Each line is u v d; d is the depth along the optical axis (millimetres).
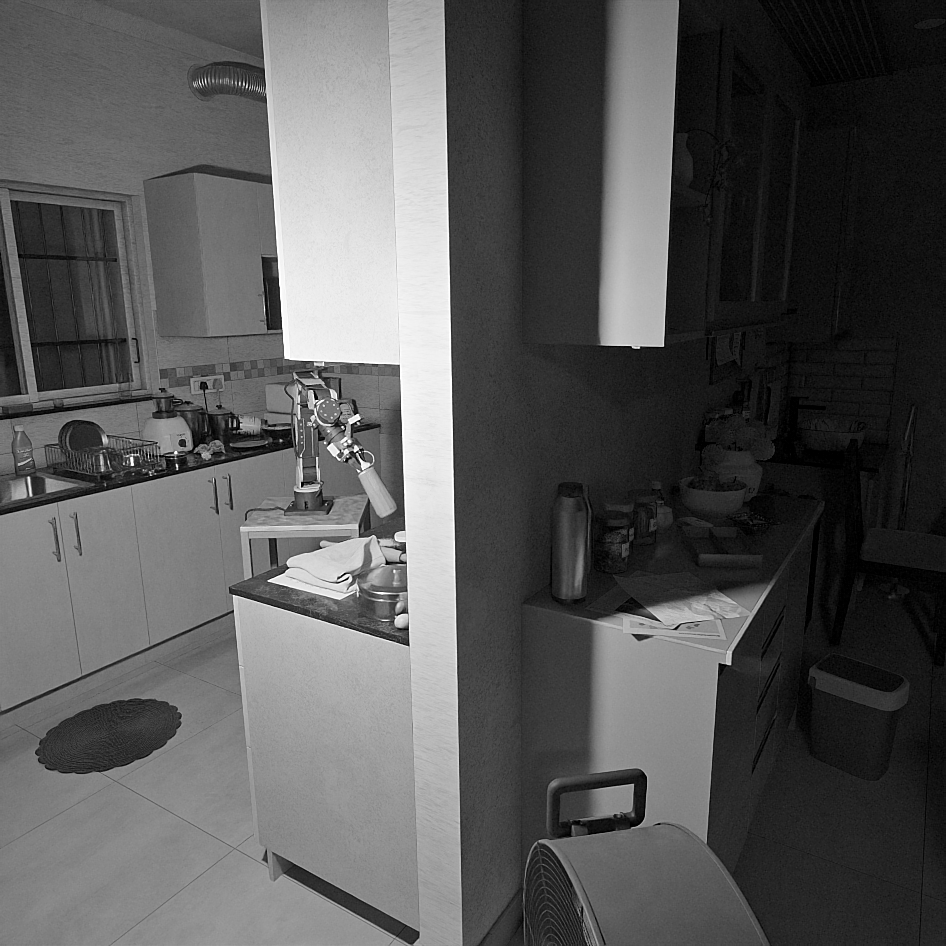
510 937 1845
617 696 1628
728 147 1537
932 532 4135
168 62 3655
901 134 3858
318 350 1569
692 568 1924
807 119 4060
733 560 1920
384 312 1454
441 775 1588
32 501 2755
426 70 1278
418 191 1335
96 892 2016
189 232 3488
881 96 3873
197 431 3797
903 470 4153
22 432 3160
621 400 2126
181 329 3658
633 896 1038
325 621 1722
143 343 3775
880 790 2388
